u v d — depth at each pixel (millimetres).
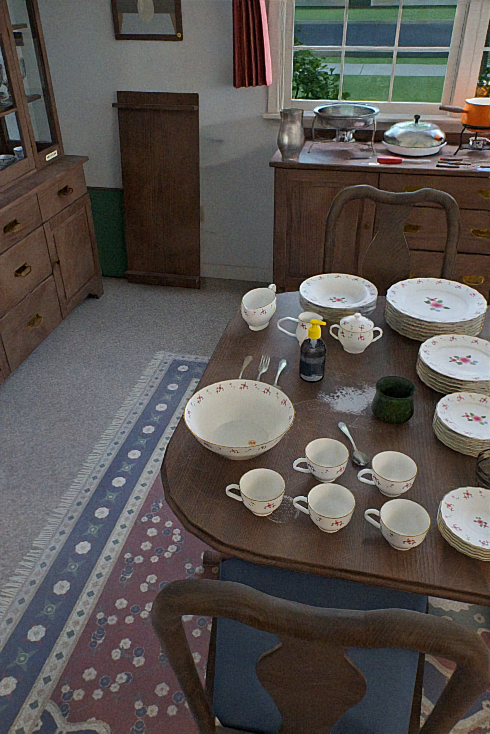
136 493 2230
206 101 3213
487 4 2759
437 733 908
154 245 3578
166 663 1690
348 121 2772
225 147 3322
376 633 680
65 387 2807
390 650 1210
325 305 1679
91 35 3164
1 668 1687
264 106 3161
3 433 2538
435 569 1040
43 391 2783
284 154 2778
